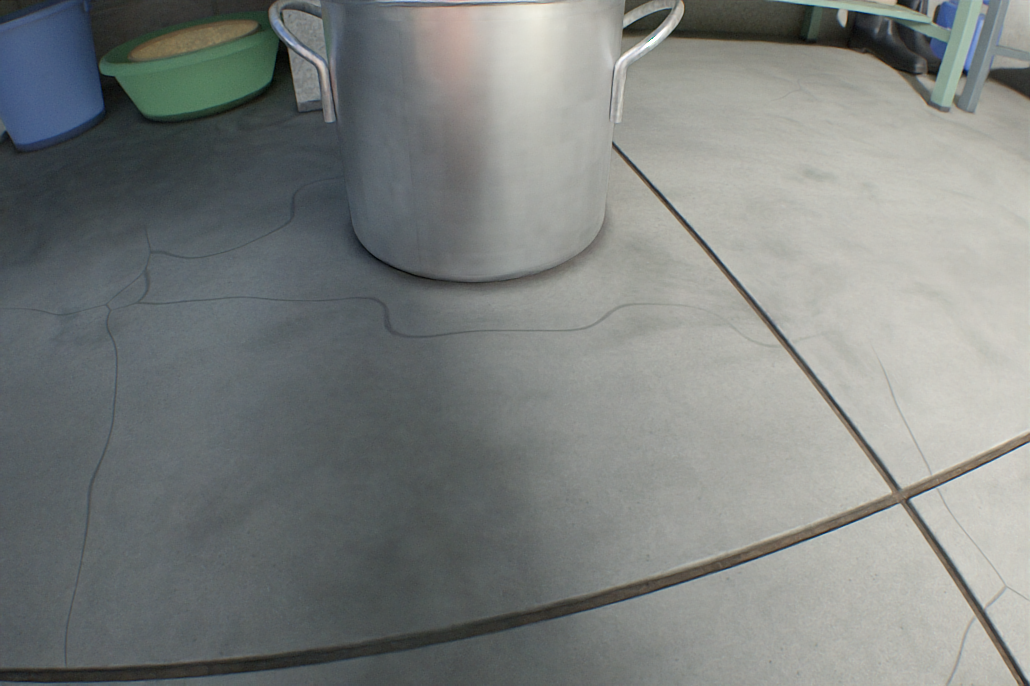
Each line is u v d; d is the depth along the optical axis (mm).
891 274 631
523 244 569
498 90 462
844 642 317
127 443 428
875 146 948
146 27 1188
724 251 654
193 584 342
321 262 626
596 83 509
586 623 337
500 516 396
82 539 356
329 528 383
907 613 327
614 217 705
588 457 436
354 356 514
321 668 309
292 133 914
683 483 417
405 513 396
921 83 1369
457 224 544
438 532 385
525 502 405
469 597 350
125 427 440
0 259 641
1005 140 1080
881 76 1365
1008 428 447
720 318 562
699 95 1086
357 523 388
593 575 362
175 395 471
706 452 439
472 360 514
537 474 424
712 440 448
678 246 659
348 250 644
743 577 358
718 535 383
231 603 335
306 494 404
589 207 601
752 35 1583
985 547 358
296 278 603
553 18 438
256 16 1135
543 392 486
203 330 537
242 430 446
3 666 273
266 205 726
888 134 1006
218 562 356
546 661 318
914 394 483
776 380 498
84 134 984
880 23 1479
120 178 811
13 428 428
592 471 426
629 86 1107
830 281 616
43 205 756
